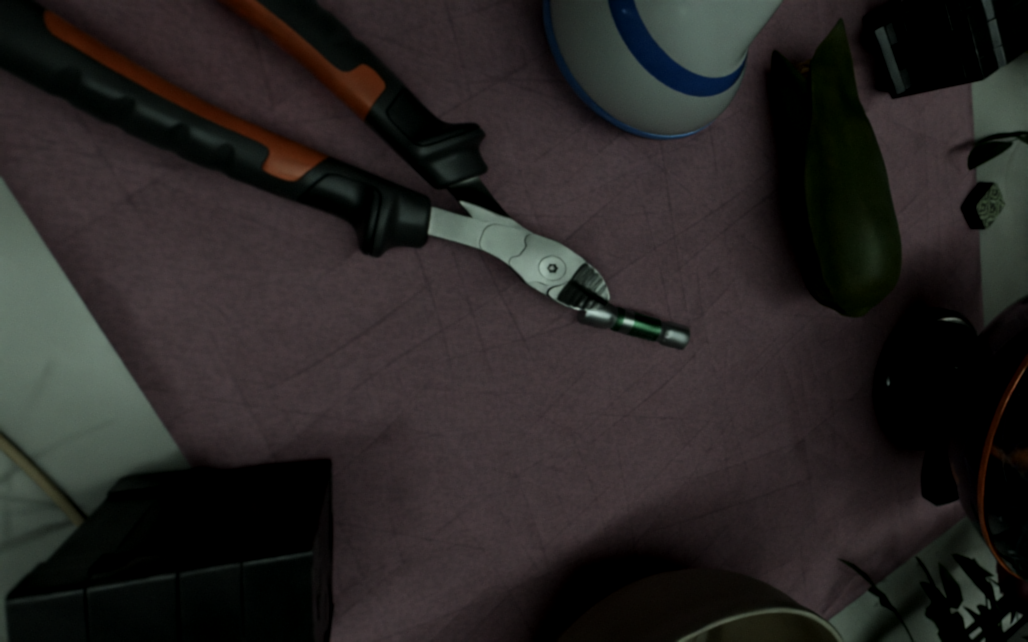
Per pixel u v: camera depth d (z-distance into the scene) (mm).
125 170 174
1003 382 278
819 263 286
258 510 178
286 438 209
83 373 176
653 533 315
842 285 287
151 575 141
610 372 282
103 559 146
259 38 186
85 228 171
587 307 256
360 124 206
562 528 282
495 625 270
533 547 274
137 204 176
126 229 176
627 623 234
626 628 231
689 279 300
